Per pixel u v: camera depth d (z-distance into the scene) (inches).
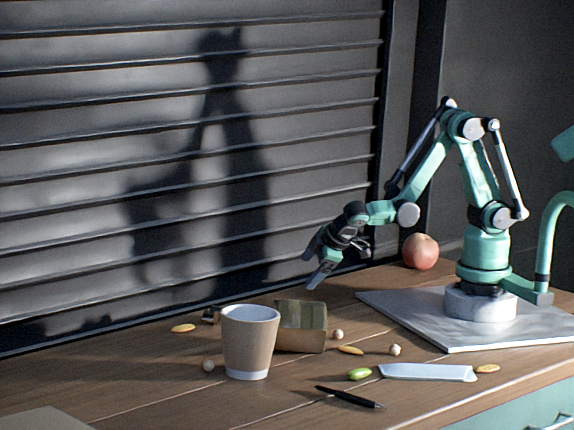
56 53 107.68
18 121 106.38
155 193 117.43
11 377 100.26
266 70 124.68
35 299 111.00
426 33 136.12
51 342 112.59
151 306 120.25
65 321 113.66
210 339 110.73
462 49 137.40
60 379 100.52
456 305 118.34
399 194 115.54
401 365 106.52
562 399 113.62
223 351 103.53
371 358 108.99
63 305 112.91
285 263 131.70
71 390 98.63
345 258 137.95
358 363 107.73
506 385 105.73
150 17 113.80
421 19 136.29
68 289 113.26
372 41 133.81
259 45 123.38
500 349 112.97
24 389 98.27
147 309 119.96
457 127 114.28
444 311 120.01
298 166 129.92
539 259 113.93
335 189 134.31
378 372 106.14
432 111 136.80
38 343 111.91
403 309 119.79
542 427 112.19
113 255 115.97
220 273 124.85
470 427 104.54
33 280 109.88
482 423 105.63
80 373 101.89
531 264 154.25
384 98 135.50
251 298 121.49
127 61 112.20
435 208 139.34
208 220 123.23
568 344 115.27
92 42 110.02
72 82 109.31
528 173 150.24
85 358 104.89
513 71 144.46
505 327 116.95
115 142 113.67
